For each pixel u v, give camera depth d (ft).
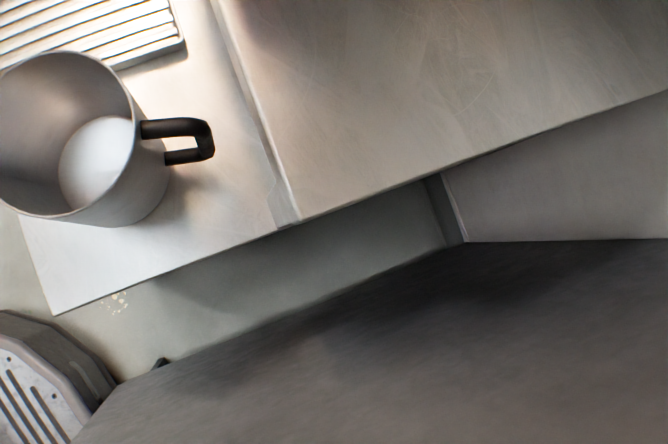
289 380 1.703
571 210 2.092
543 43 1.029
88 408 2.301
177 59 1.578
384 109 0.938
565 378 0.979
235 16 0.880
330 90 0.915
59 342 2.573
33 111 1.159
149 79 1.556
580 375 0.963
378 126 0.934
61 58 1.002
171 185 1.563
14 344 2.170
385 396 1.268
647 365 0.875
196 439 1.418
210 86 1.601
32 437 2.158
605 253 1.730
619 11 1.092
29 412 2.162
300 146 0.899
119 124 1.521
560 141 1.995
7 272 2.885
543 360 1.109
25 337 2.304
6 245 2.889
